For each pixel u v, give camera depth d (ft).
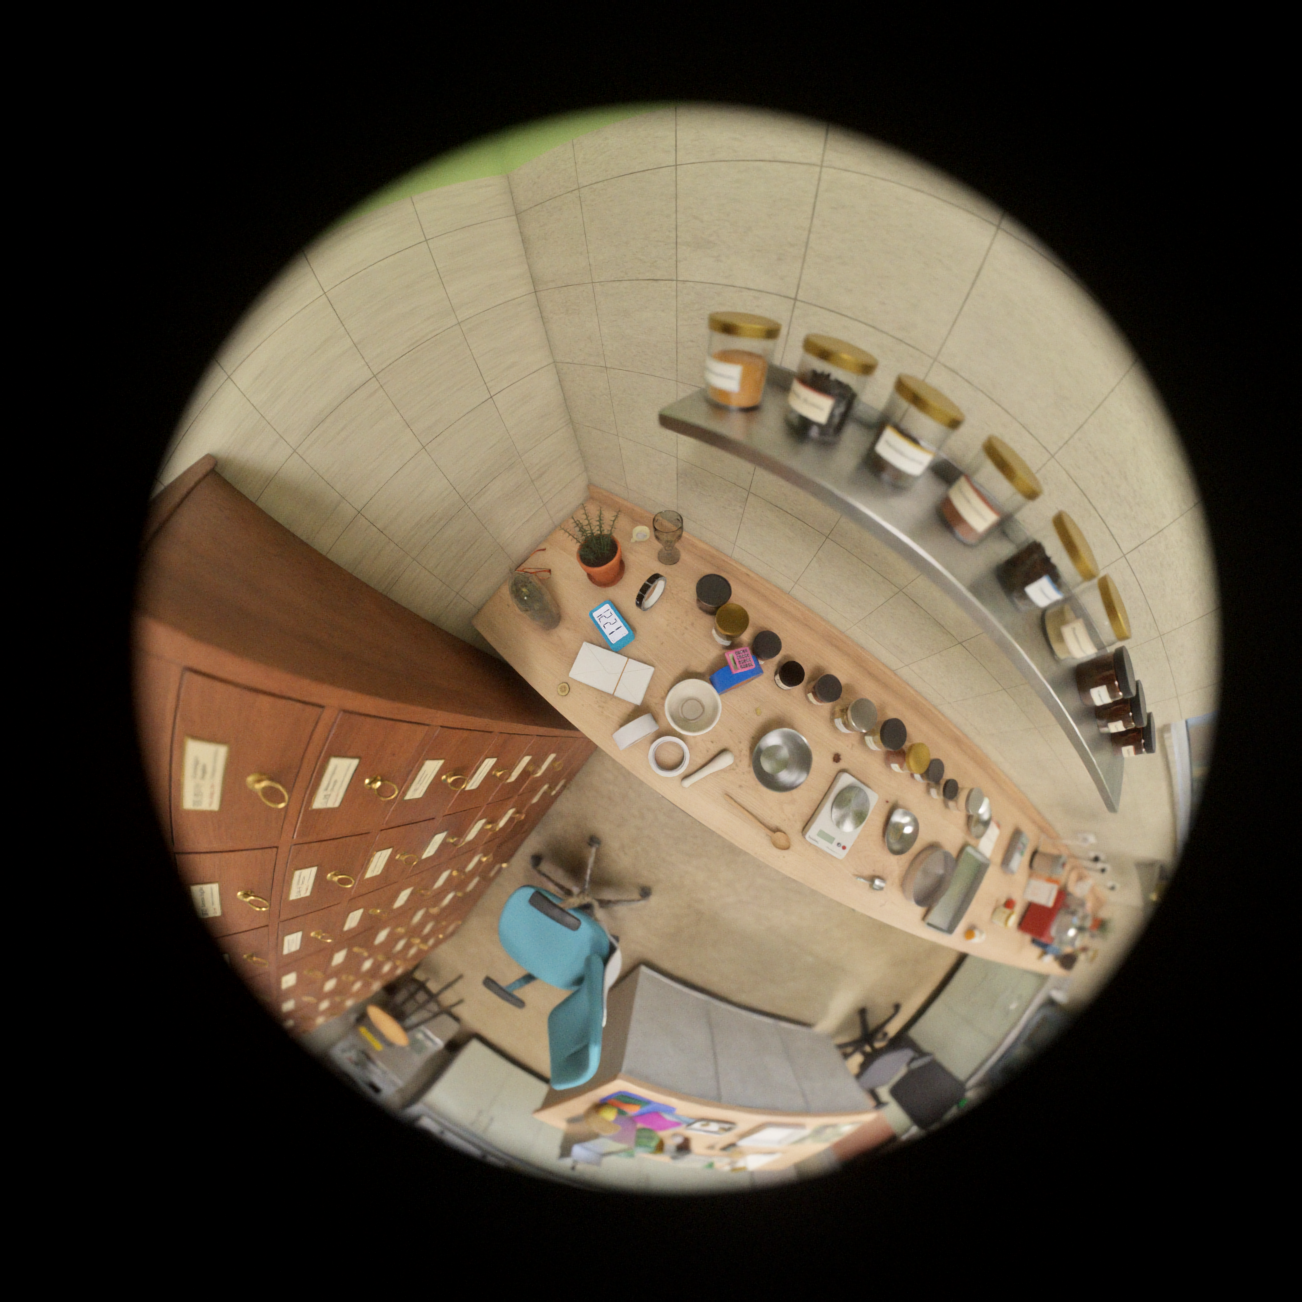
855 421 1.007
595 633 2.702
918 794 2.162
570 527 3.111
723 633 2.334
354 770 0.781
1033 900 1.244
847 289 0.512
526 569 2.943
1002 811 1.964
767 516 2.011
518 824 3.426
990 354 0.359
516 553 2.841
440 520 1.834
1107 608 0.342
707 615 2.752
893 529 0.786
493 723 1.728
